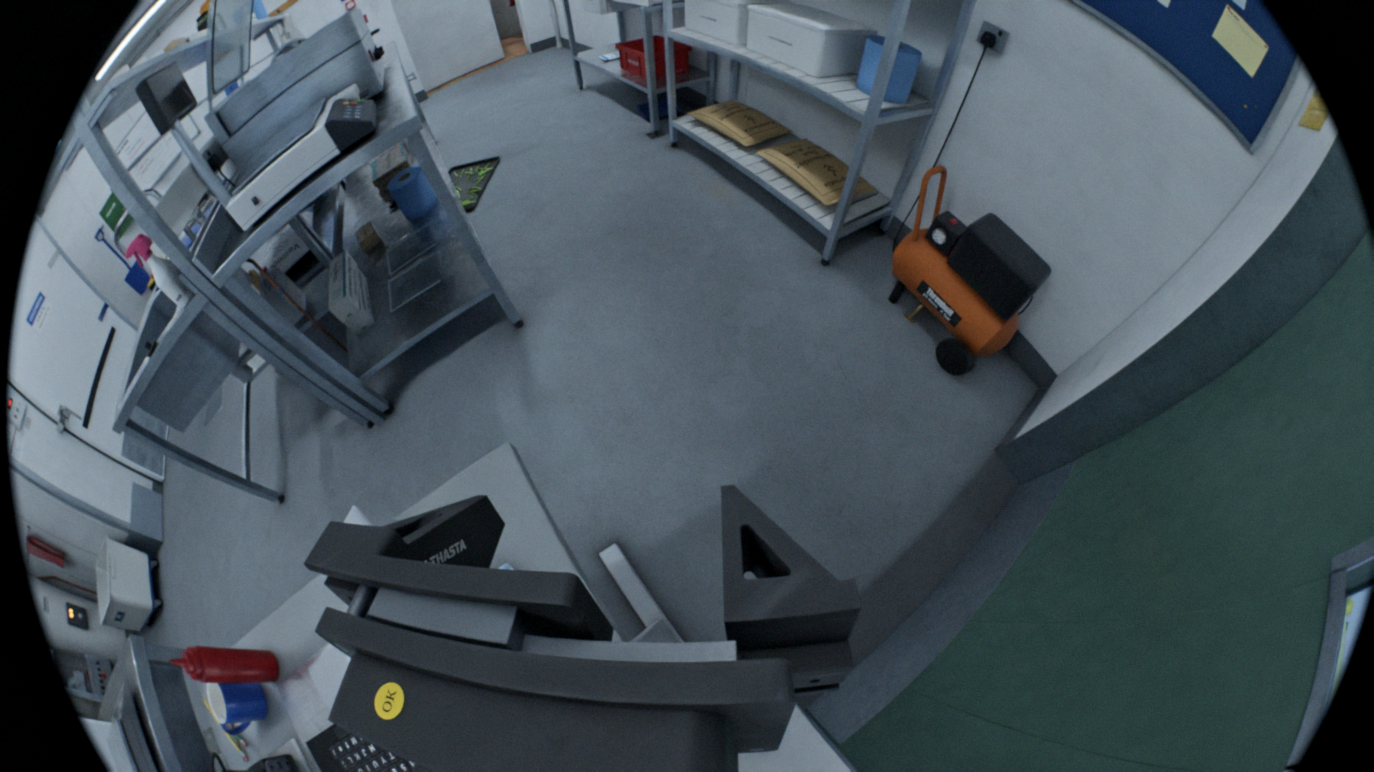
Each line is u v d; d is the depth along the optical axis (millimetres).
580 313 1483
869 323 1468
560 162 1947
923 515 1162
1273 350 224
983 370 1388
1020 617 586
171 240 326
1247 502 202
